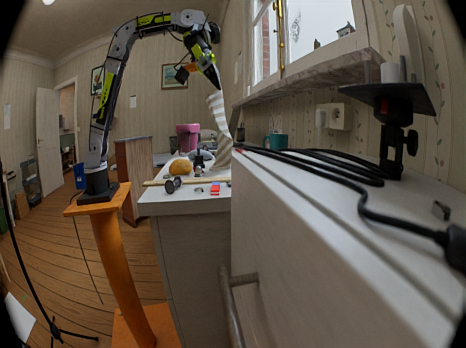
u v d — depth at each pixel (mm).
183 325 410
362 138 378
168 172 519
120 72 402
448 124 104
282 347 104
